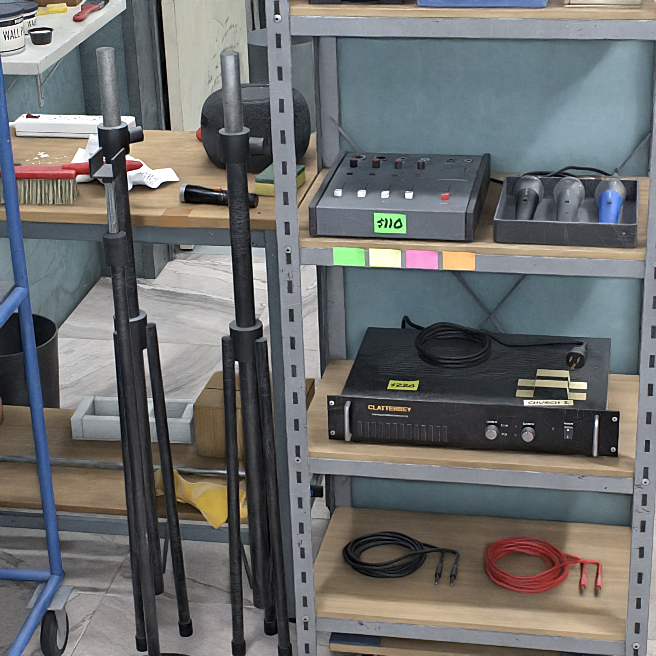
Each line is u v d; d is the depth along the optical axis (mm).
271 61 2392
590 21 2281
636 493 2576
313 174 2955
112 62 2614
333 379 2910
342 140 2821
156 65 4632
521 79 2716
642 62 2666
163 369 4178
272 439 2814
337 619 2792
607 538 2979
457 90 2744
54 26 3895
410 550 2964
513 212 2579
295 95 2977
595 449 2570
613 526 3017
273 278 2807
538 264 2448
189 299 4602
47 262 4333
